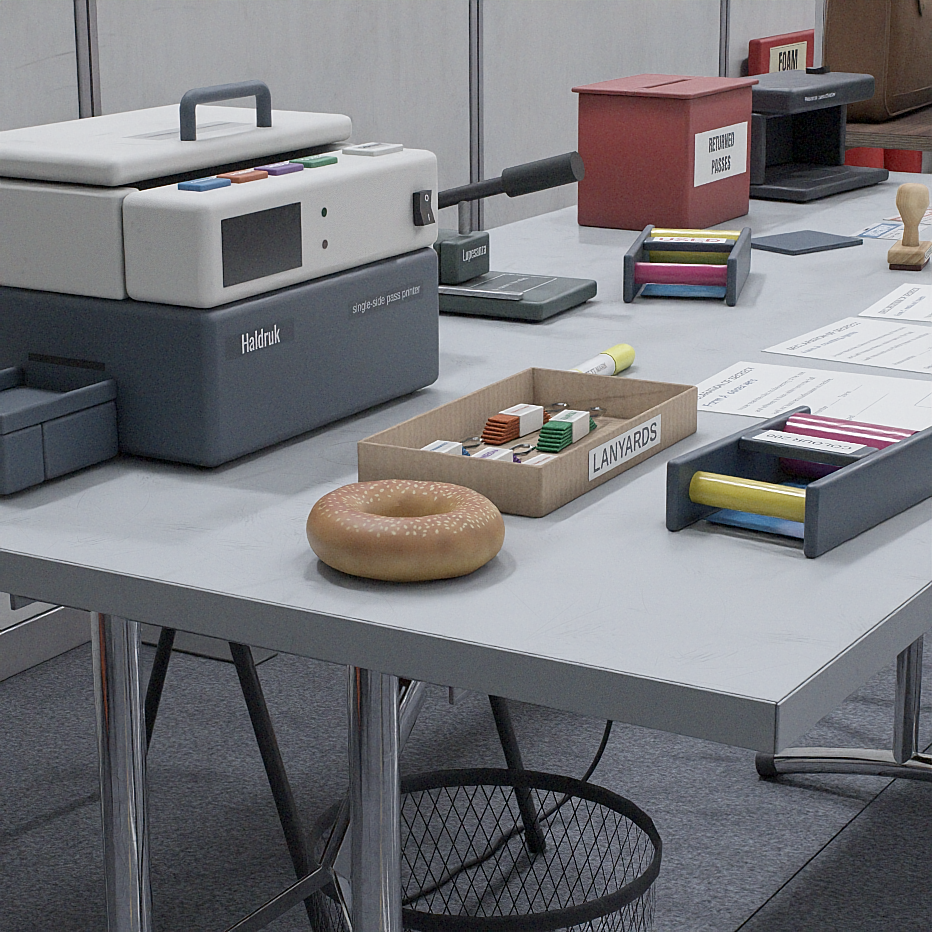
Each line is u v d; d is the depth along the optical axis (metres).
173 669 3.088
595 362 1.564
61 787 2.703
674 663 1.036
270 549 1.206
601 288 1.910
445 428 1.393
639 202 2.182
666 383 1.444
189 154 1.391
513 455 1.337
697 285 1.850
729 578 1.155
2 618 3.034
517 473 1.258
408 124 3.738
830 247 2.085
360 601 1.123
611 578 1.156
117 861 1.354
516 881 2.451
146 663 3.111
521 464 1.256
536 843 2.513
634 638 1.068
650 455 1.381
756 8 4.866
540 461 1.308
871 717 2.906
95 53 3.039
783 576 1.158
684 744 2.822
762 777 2.721
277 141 1.467
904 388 1.551
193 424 1.342
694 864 2.490
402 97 3.711
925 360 1.635
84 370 1.376
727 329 1.747
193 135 1.404
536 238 2.154
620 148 2.179
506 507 1.267
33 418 1.303
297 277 1.391
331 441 1.424
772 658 1.041
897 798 2.659
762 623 1.088
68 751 2.810
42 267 1.375
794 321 1.774
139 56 3.125
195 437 1.343
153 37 3.145
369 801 1.244
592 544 1.212
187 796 2.675
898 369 1.609
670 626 1.085
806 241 2.100
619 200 2.192
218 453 1.345
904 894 2.416
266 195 1.352
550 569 1.171
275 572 1.168
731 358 1.648
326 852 1.398
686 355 1.659
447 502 1.189
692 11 4.599
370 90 3.628
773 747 0.994
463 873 2.471
